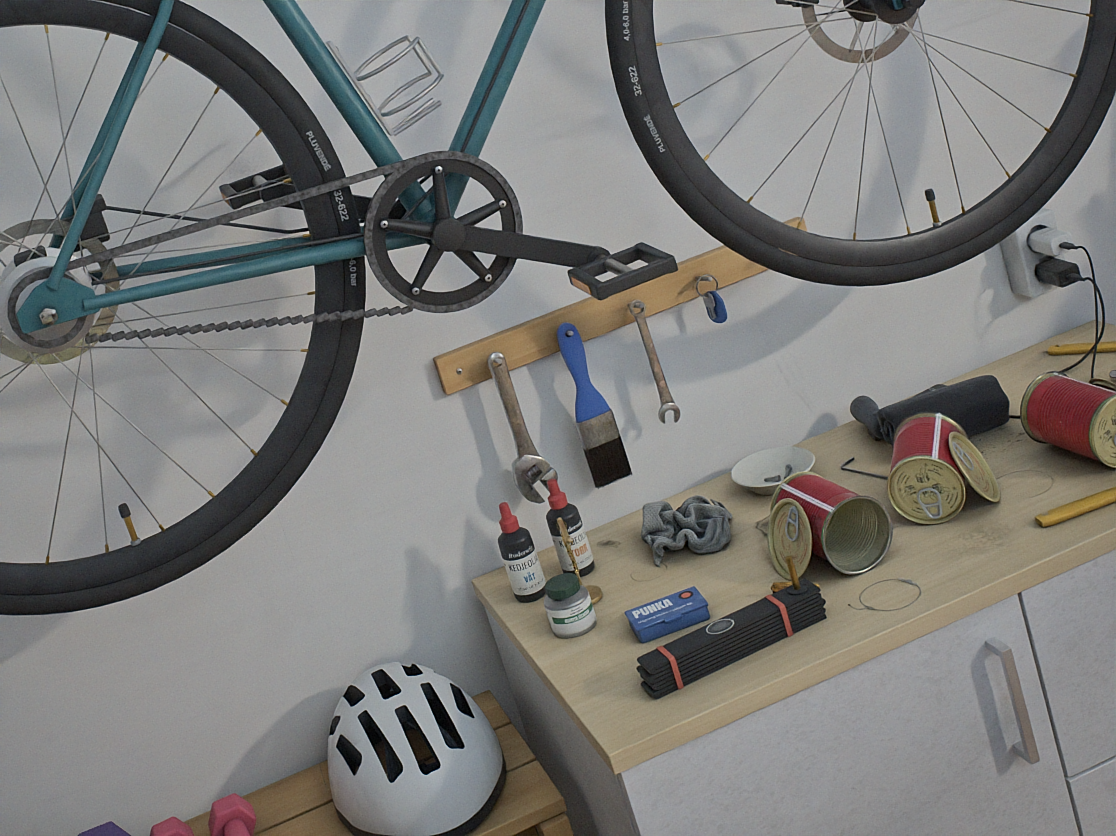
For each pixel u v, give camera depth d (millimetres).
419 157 1683
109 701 1987
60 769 1982
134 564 1702
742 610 1708
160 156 1925
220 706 2022
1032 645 1710
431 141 2004
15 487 1928
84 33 1887
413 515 2055
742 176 2112
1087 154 2234
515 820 1807
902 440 1882
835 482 2007
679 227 2098
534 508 2095
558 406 2086
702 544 1928
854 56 1896
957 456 1834
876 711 1667
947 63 2165
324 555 2032
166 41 1643
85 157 1903
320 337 1724
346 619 2049
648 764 1610
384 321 2016
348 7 1959
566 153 2049
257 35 1936
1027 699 1711
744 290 2131
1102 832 1755
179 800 2023
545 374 2077
